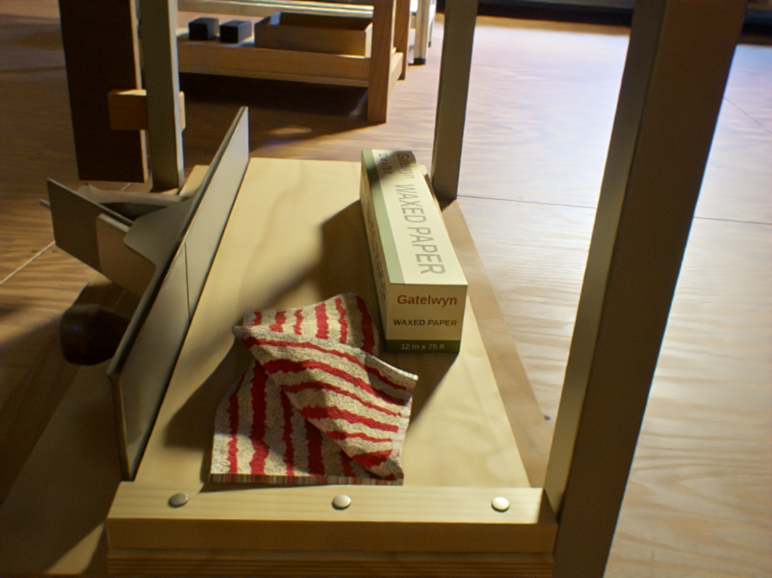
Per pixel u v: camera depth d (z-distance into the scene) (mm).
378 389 449
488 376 502
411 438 438
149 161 1321
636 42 293
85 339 454
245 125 852
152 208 651
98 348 459
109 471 416
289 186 819
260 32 1773
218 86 1887
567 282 974
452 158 865
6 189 1159
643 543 569
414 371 502
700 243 1123
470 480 408
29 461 420
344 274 630
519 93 2020
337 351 458
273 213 745
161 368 459
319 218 740
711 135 290
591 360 333
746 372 799
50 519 382
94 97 871
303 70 1638
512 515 360
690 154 293
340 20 1991
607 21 3658
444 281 506
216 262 636
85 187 672
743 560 559
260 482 369
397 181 688
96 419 457
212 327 539
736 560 559
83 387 486
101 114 880
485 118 1746
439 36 2883
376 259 590
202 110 1662
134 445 400
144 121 862
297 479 372
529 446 477
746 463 662
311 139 1505
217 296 582
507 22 3396
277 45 1782
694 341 853
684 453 669
